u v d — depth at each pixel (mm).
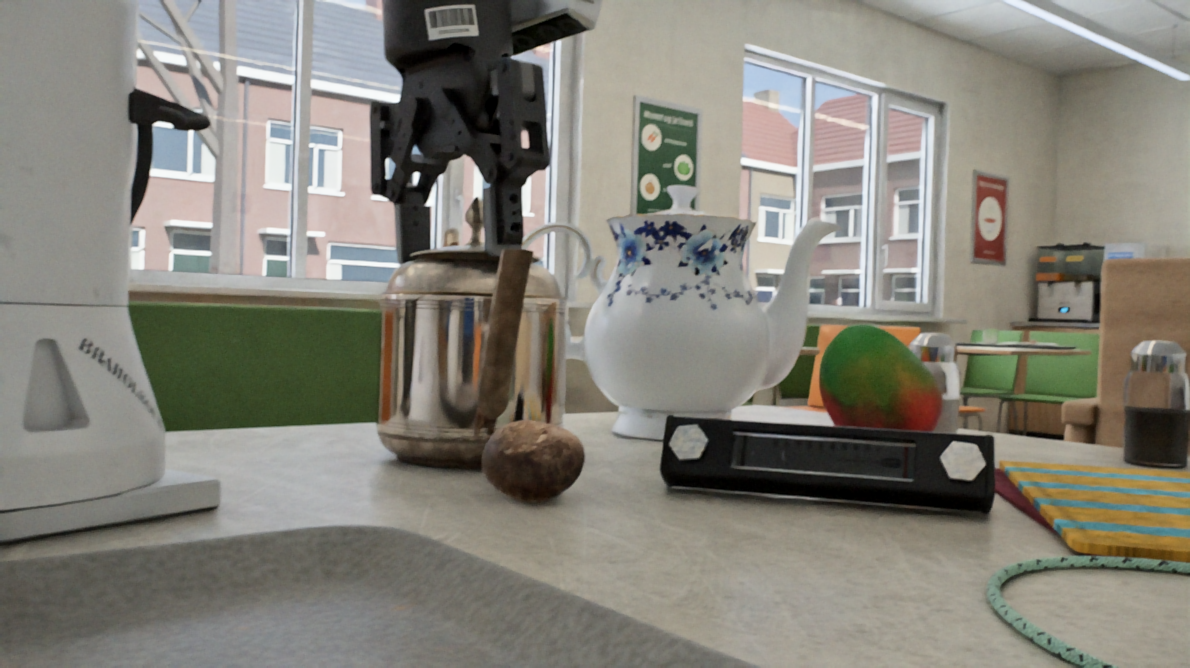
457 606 251
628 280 694
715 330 665
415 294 529
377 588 275
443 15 529
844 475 455
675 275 680
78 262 367
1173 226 6733
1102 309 938
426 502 437
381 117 599
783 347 707
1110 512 428
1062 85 7369
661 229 683
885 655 251
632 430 700
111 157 383
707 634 264
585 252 734
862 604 297
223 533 364
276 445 604
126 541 347
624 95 4735
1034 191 7202
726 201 5193
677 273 681
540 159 521
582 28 591
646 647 206
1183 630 279
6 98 344
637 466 564
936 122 6478
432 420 524
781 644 258
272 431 672
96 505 362
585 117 4592
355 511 412
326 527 299
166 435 633
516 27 609
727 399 687
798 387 4997
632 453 618
